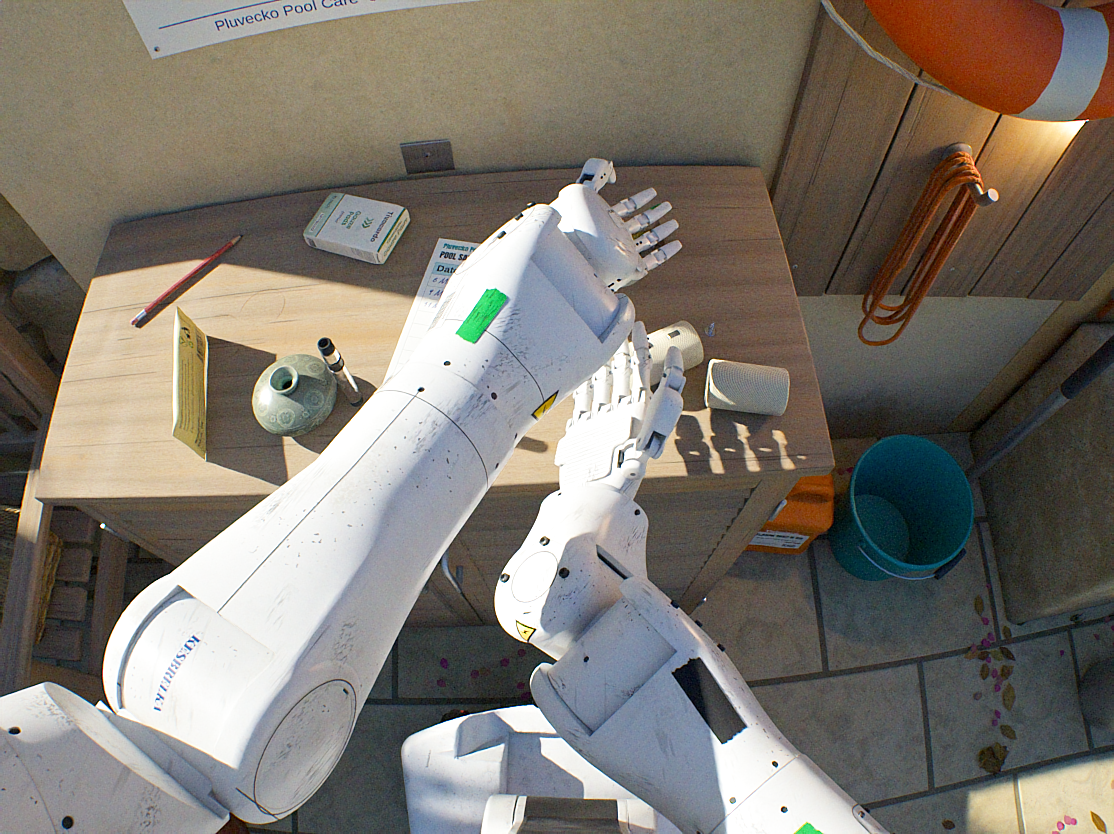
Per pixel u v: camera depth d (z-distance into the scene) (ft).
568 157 2.720
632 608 1.312
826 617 4.814
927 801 4.175
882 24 1.754
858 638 4.734
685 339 2.196
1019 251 3.121
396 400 1.153
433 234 2.595
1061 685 4.429
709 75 2.343
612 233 1.567
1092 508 3.687
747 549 4.975
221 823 0.751
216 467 2.221
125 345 2.450
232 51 2.087
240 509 2.421
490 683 4.713
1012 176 2.633
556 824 2.241
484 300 1.273
